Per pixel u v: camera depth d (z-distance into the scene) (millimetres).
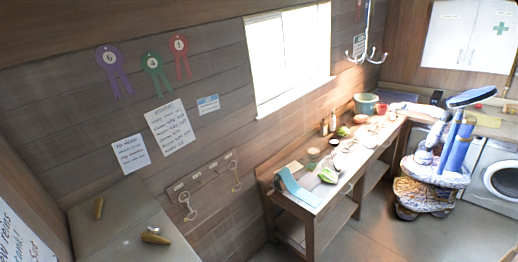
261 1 1430
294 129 2088
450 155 1944
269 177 1871
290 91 2044
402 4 2530
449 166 1976
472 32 2117
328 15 1961
